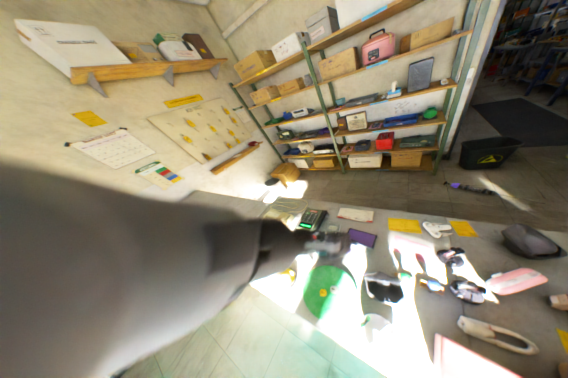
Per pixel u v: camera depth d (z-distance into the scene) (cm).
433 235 53.0
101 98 110.7
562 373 27.0
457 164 182.9
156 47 132.7
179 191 153.6
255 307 120.5
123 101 119.4
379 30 116.0
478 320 35.6
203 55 143.1
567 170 136.2
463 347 28.8
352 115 169.3
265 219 16.0
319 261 58.6
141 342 5.8
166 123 140.1
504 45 353.6
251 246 10.2
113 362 5.3
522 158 161.6
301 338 97.6
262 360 94.6
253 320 113.6
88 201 5.5
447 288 41.7
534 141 176.0
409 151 167.4
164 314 6.2
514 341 32.0
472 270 43.2
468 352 28.2
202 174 170.2
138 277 5.6
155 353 115.1
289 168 249.5
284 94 179.0
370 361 35.4
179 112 147.6
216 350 105.5
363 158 206.2
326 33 122.0
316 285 51.7
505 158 149.4
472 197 142.1
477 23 87.5
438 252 48.3
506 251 44.4
